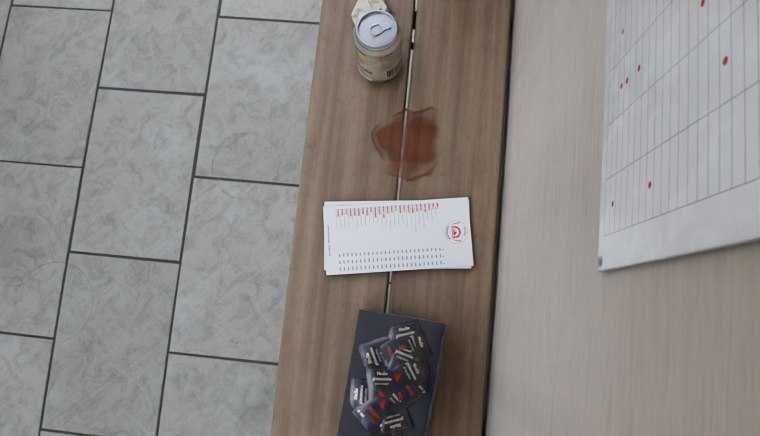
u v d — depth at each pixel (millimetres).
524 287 629
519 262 669
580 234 441
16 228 1963
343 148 846
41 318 1915
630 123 344
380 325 741
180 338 1889
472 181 832
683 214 266
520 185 706
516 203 722
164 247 1936
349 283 817
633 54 348
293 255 826
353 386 730
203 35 2044
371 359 732
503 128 847
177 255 1931
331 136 849
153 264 1928
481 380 791
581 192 448
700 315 250
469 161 837
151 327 1897
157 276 1922
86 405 1867
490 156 837
